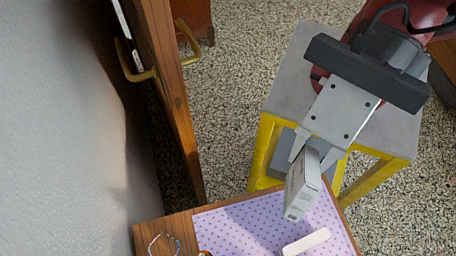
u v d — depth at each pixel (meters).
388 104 0.806
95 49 0.853
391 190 1.559
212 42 1.949
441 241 1.449
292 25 2.066
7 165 0.311
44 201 0.365
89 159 0.566
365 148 0.780
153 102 1.794
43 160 0.389
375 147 0.757
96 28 0.943
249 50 1.969
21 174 0.332
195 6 1.698
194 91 1.829
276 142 1.437
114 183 0.695
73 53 0.636
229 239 0.688
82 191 0.492
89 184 0.533
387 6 0.299
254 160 1.104
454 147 1.665
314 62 0.336
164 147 1.666
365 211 1.512
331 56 0.324
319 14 2.112
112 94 0.929
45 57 0.481
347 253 0.675
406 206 1.522
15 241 0.293
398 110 0.798
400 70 0.313
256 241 0.686
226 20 2.087
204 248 0.679
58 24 0.587
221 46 1.984
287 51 0.886
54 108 0.465
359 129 0.401
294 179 0.429
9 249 0.281
